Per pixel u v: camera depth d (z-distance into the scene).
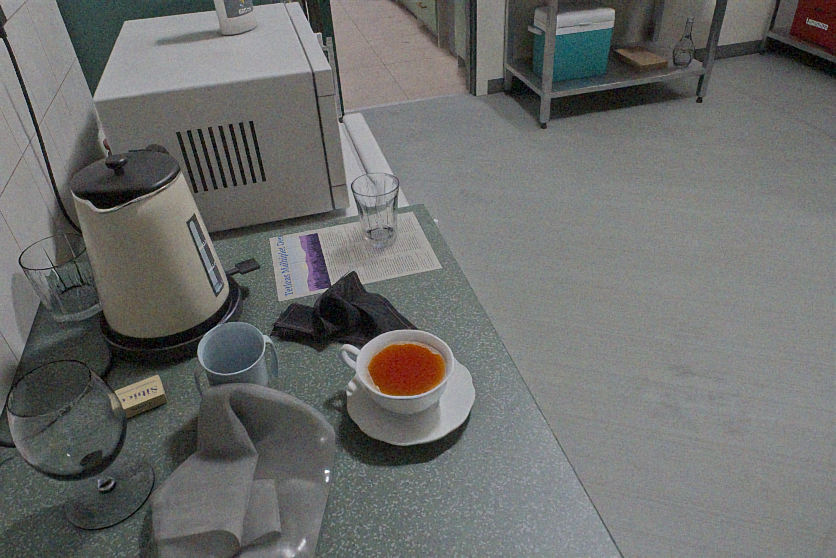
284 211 1.100
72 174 1.137
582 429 1.777
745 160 3.010
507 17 3.549
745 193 2.766
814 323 2.081
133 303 0.737
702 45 4.063
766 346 2.006
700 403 1.832
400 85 4.042
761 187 2.801
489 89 3.825
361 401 0.696
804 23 3.871
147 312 0.744
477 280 2.353
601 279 2.323
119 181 0.693
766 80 3.814
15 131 0.923
